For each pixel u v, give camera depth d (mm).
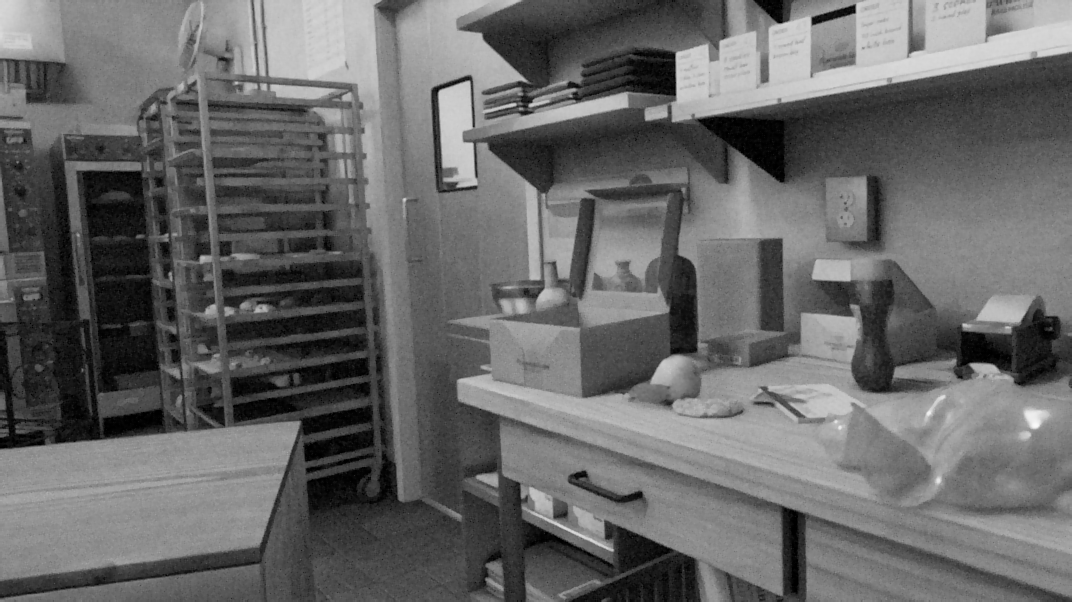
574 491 1083
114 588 867
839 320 1247
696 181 1770
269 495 1073
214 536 935
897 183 1389
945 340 1345
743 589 1336
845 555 742
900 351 1214
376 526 2948
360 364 3454
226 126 2784
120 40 5070
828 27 1253
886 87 1180
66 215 4332
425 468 3165
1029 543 571
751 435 864
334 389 3399
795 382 1119
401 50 3005
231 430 1441
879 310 1016
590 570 2019
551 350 1117
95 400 2592
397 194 3091
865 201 1395
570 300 1683
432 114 2843
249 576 899
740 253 1414
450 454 2980
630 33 1898
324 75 3485
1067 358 1196
